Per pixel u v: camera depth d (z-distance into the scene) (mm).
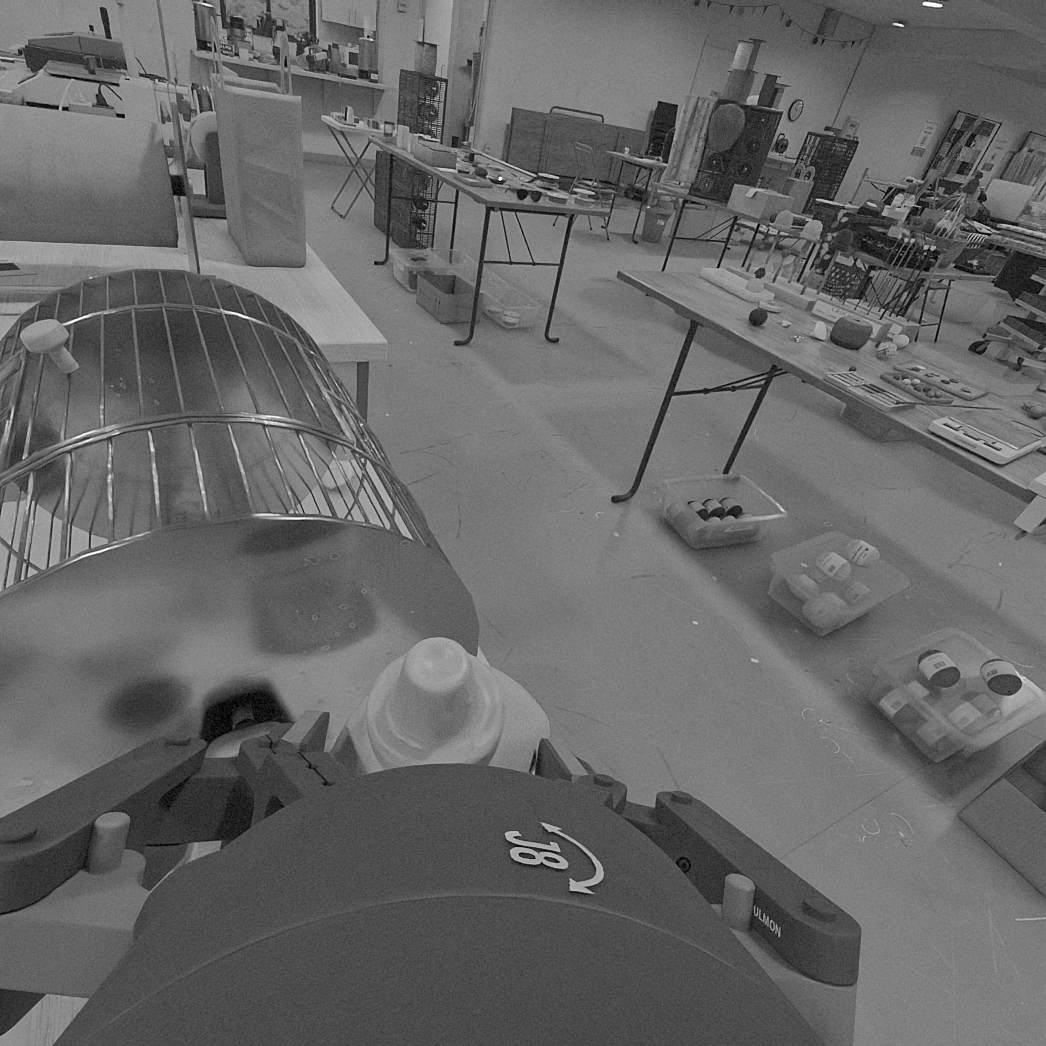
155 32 5933
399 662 179
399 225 4599
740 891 103
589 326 3858
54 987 78
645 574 1910
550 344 3469
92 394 451
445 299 3366
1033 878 1271
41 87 1797
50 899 84
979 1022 1055
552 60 7762
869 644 1816
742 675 1628
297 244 961
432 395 2686
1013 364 4888
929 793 1422
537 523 2035
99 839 92
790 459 2763
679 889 54
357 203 5719
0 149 612
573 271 4965
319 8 9118
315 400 538
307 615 271
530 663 1540
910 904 1202
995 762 1530
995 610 2067
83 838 91
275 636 270
